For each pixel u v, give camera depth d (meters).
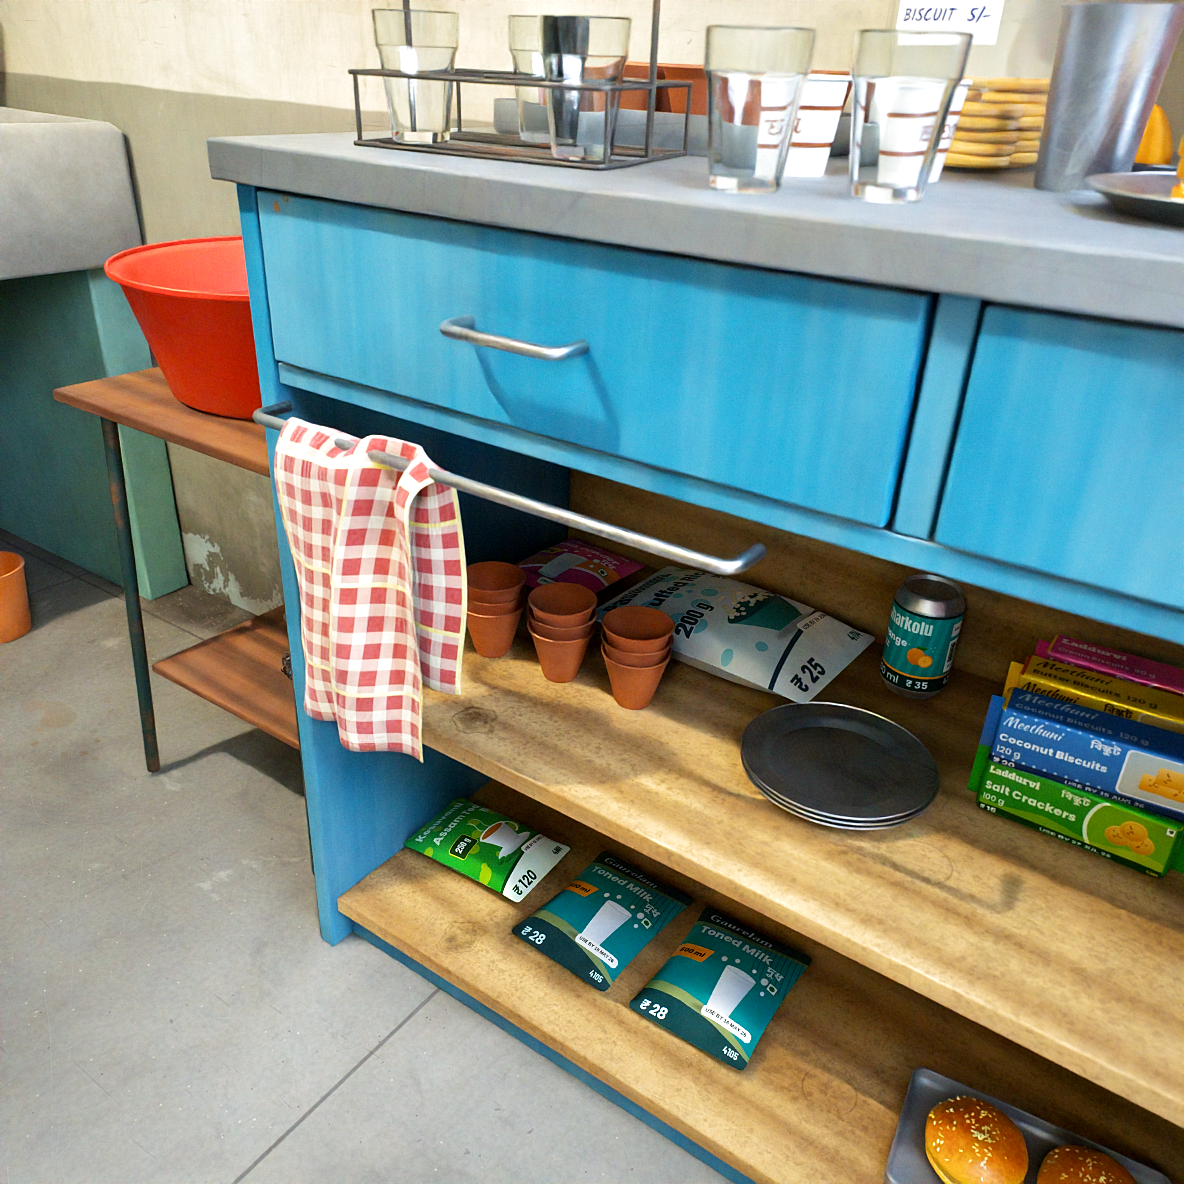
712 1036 1.008
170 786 1.450
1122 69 0.642
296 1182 0.960
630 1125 1.021
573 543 1.265
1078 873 0.825
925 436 0.579
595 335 0.675
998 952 0.748
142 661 1.380
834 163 0.827
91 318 1.681
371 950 1.202
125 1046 1.080
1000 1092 0.992
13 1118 1.008
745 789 0.900
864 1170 0.917
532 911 1.170
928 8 0.751
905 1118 0.958
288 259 0.818
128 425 1.139
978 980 0.724
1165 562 0.526
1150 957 0.751
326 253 0.791
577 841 1.276
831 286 0.572
